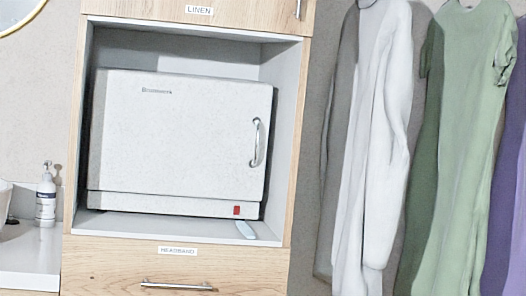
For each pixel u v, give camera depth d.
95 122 1.848
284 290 1.825
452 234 2.116
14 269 1.696
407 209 2.388
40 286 1.693
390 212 1.906
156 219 1.922
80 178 2.060
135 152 1.879
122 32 2.197
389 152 1.887
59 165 2.232
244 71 2.290
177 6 1.690
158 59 2.230
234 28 1.740
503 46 1.917
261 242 1.819
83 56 1.677
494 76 1.988
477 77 2.047
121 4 1.662
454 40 2.194
